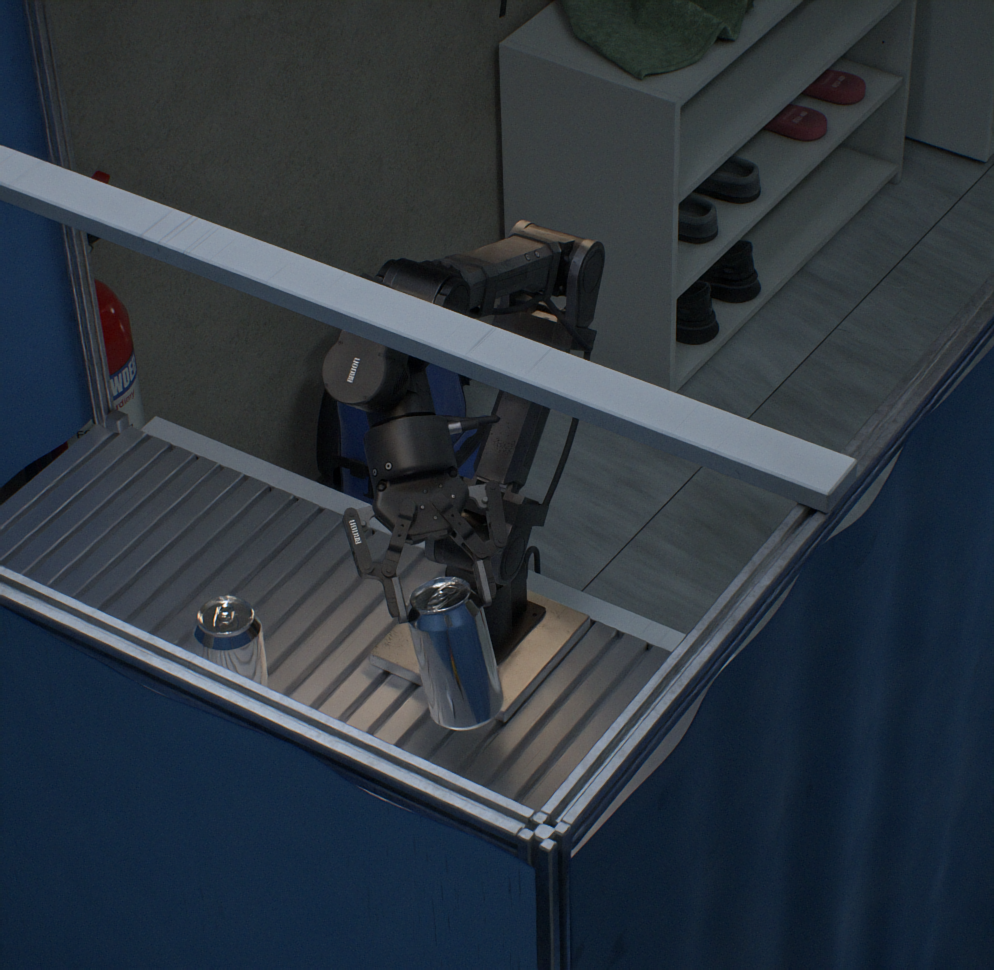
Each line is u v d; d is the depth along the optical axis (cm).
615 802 245.5
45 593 142.5
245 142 358.1
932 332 441.1
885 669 162.6
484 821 129.0
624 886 133.6
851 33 436.6
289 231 375.2
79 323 281.6
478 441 392.0
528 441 251.3
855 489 148.1
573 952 131.5
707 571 397.3
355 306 159.1
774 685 143.5
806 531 144.5
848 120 449.9
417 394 223.3
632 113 394.1
